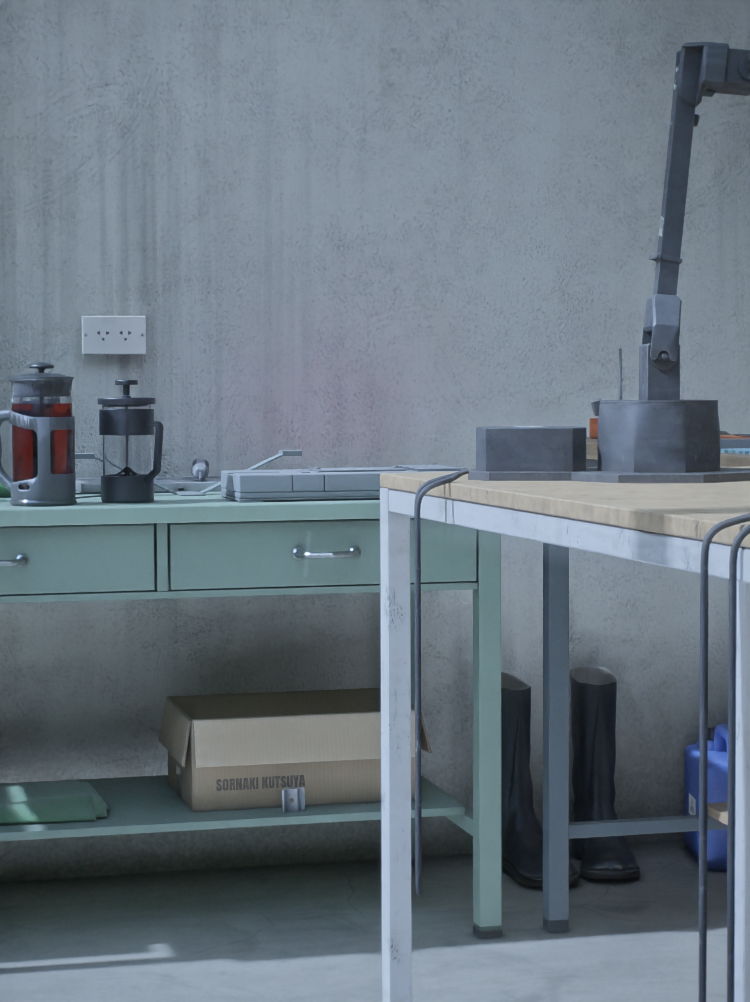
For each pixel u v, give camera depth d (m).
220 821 3.610
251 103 4.068
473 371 4.207
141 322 4.003
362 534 3.528
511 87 4.194
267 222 4.088
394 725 2.376
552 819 3.643
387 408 4.168
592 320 4.263
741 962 2.526
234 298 4.081
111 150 4.007
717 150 4.308
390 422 4.171
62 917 3.774
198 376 4.072
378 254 4.146
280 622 4.139
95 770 4.066
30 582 3.397
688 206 4.299
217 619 4.108
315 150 4.104
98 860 4.077
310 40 4.089
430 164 4.162
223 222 4.067
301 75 4.089
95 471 4.034
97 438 4.031
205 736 3.665
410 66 4.141
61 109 3.980
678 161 2.188
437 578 3.564
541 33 4.202
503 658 4.256
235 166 4.067
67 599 3.415
